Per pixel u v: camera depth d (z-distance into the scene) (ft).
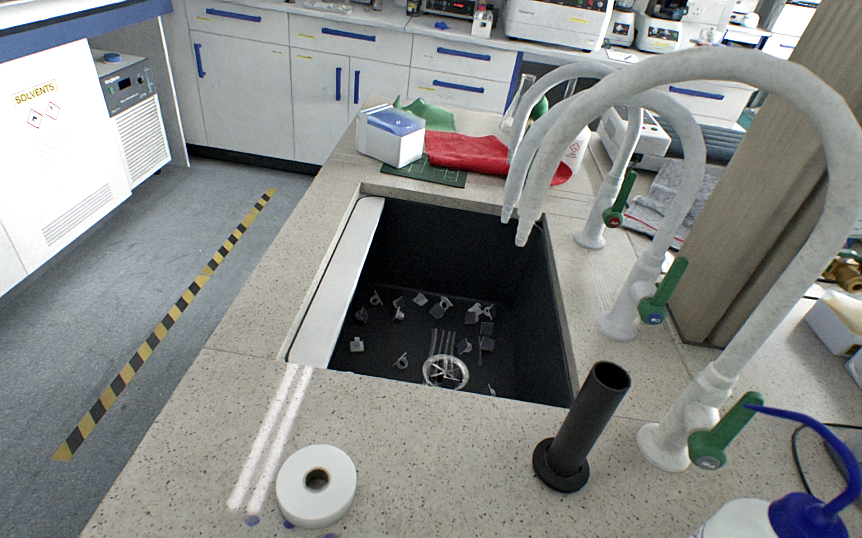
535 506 1.498
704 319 2.124
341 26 7.254
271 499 1.406
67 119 5.760
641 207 3.248
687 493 1.605
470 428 1.693
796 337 2.367
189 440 1.517
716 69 1.019
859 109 1.531
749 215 1.904
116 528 1.291
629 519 1.506
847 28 1.568
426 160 3.411
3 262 5.218
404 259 3.358
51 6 5.067
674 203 1.818
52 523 3.877
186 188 8.181
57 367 5.039
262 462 1.492
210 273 6.535
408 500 1.459
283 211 8.018
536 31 7.091
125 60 7.101
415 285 3.485
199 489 1.401
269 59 7.658
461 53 7.197
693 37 8.789
